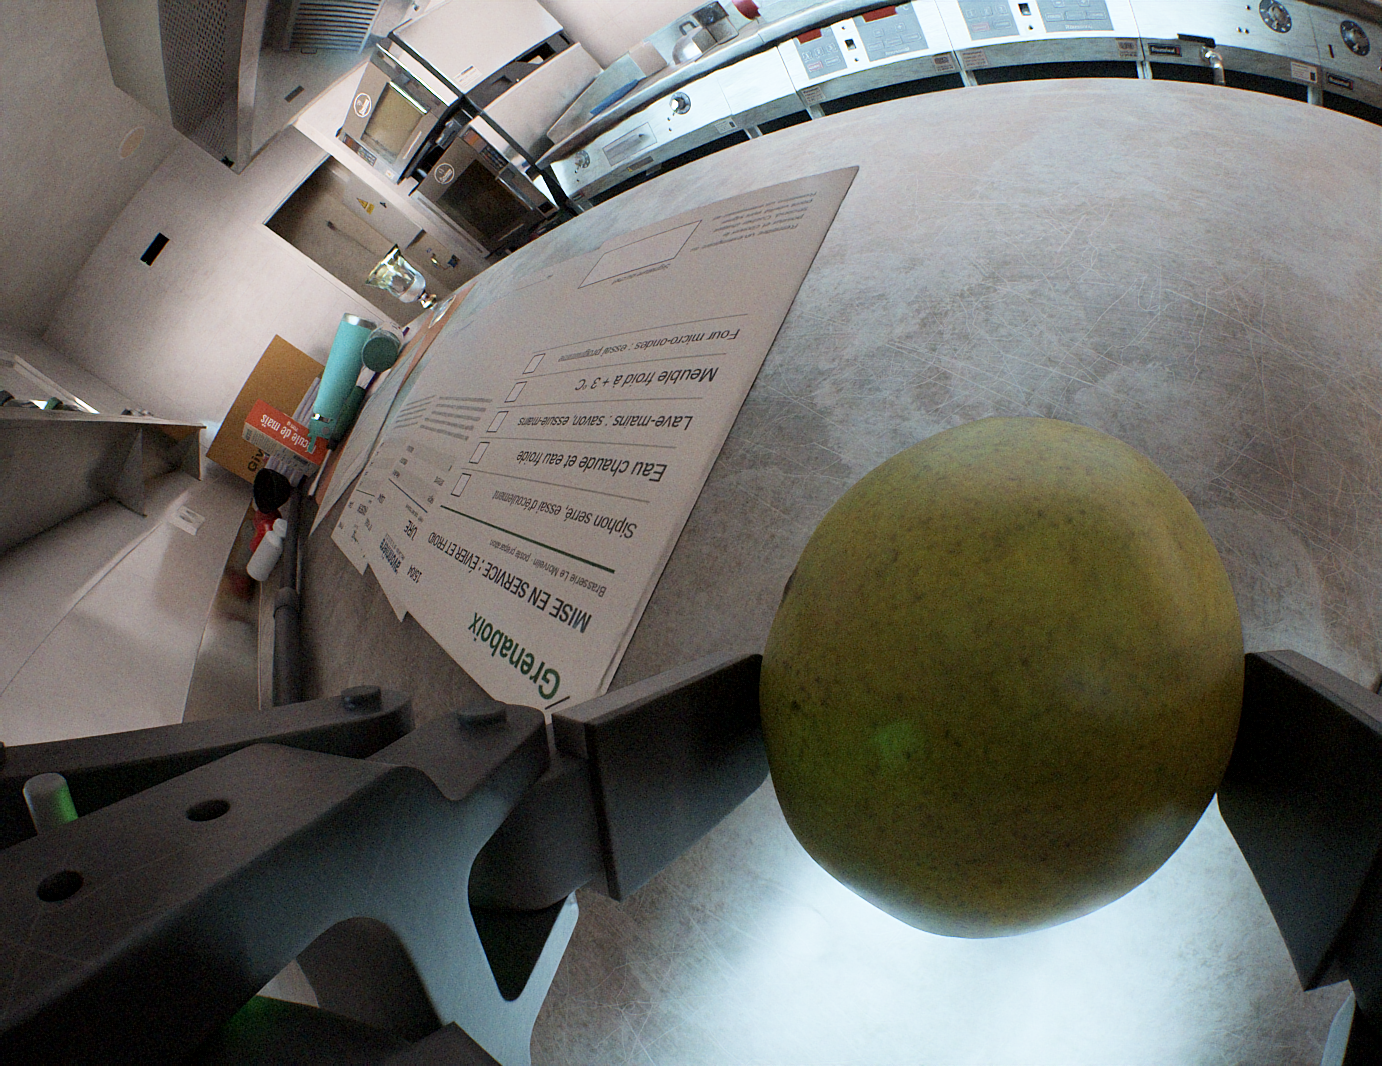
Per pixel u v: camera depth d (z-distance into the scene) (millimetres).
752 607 131
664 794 54
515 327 361
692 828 58
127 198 1167
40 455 261
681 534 157
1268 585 57
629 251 295
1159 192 95
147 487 849
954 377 123
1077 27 380
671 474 170
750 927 93
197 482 1295
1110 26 333
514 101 1268
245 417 1616
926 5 521
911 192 167
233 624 595
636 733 51
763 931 91
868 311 152
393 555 307
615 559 168
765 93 888
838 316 159
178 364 1885
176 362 1870
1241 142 71
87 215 893
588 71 1400
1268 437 63
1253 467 65
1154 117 102
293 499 785
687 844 57
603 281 293
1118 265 101
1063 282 111
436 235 2045
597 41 1409
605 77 1394
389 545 321
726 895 100
